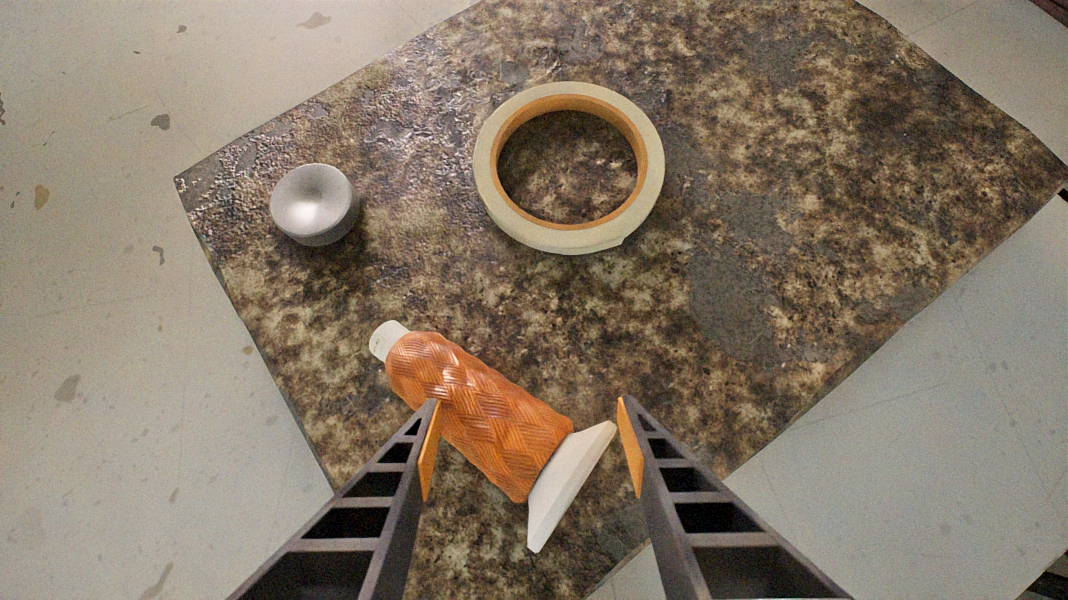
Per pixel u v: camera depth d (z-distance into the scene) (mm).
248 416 258
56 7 359
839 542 228
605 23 277
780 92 257
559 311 223
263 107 323
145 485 249
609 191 242
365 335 223
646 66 266
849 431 244
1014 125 245
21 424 261
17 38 351
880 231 230
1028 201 232
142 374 267
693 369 213
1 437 259
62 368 270
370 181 249
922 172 239
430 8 345
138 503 246
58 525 244
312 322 226
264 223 244
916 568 224
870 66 260
